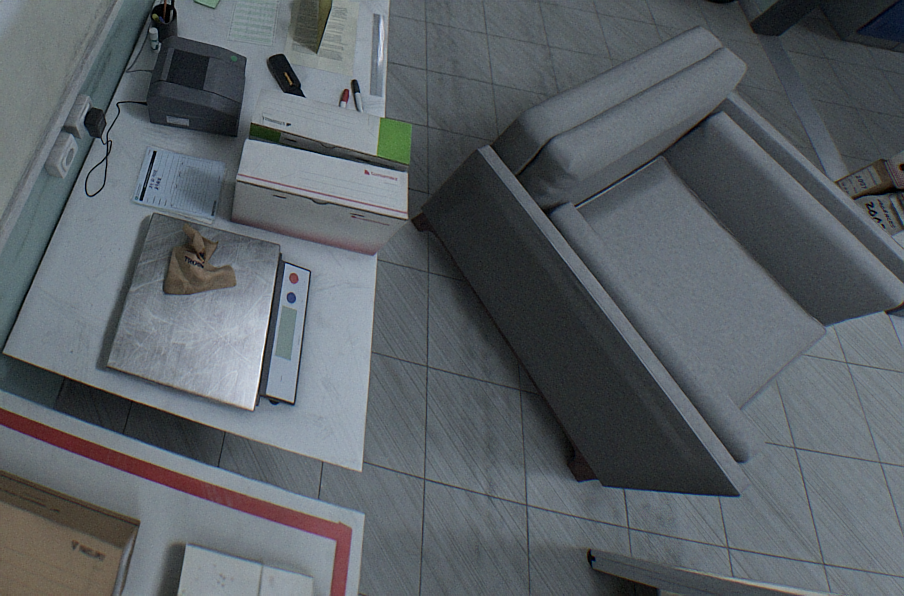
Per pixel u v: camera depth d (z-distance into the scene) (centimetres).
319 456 91.7
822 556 121.0
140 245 117.8
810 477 133.6
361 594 124.6
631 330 112.7
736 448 98.1
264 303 104.8
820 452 137.6
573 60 240.3
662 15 258.7
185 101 126.1
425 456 144.7
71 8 107.7
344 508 85.8
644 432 110.5
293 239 118.5
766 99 223.8
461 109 223.4
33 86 97.6
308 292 109.0
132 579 79.6
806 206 131.7
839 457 136.0
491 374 158.1
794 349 125.0
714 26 253.5
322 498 138.7
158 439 148.5
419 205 195.7
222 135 136.4
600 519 132.2
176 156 131.9
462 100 226.5
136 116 140.2
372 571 127.6
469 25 255.0
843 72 232.9
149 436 149.0
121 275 113.4
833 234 126.3
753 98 224.4
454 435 147.8
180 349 99.3
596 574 124.2
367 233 105.7
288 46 155.7
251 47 155.6
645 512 132.4
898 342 155.3
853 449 136.9
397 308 172.0
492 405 152.5
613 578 123.3
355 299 109.9
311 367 101.5
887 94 223.6
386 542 131.7
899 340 155.5
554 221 133.9
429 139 214.2
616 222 148.2
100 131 119.1
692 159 156.9
